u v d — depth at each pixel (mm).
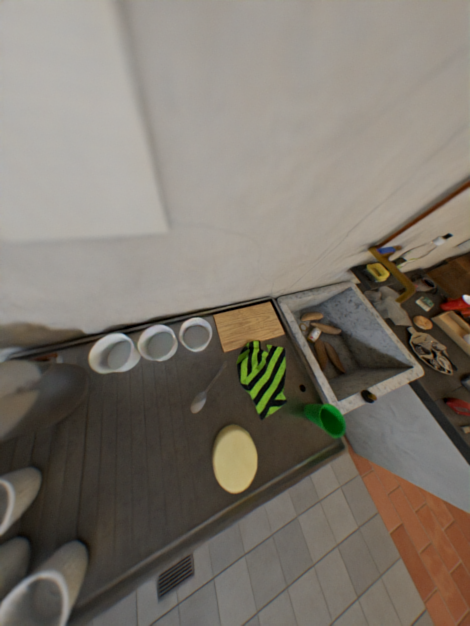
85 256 269
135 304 456
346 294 926
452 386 813
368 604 947
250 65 147
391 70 181
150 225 241
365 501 1137
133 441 462
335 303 1003
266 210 290
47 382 372
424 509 1171
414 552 1068
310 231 389
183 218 255
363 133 227
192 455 467
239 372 567
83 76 124
